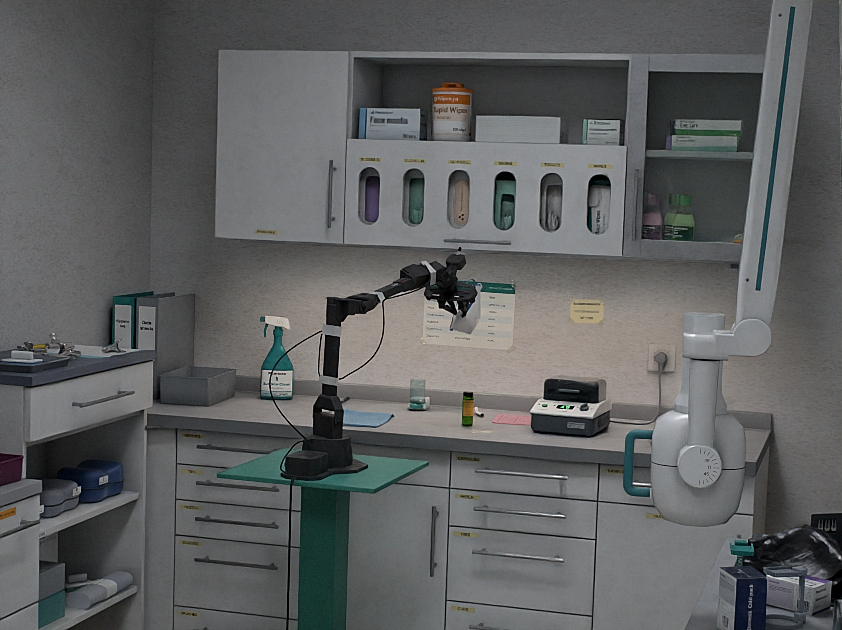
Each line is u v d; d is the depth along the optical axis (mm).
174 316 5061
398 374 5071
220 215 4849
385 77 4996
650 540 4297
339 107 4713
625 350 4855
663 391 4831
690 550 4268
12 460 3762
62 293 4737
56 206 4673
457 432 4507
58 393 4046
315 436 4113
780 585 2713
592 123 4557
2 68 4345
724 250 4421
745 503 4216
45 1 4546
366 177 4751
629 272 4833
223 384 4966
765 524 4769
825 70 4623
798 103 2472
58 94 4647
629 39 4779
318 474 3968
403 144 4666
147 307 4946
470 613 4460
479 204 4614
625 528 4314
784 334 4715
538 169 4556
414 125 4695
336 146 4725
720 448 2585
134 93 5115
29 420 3919
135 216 5172
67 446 4655
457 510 4447
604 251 4520
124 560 4630
